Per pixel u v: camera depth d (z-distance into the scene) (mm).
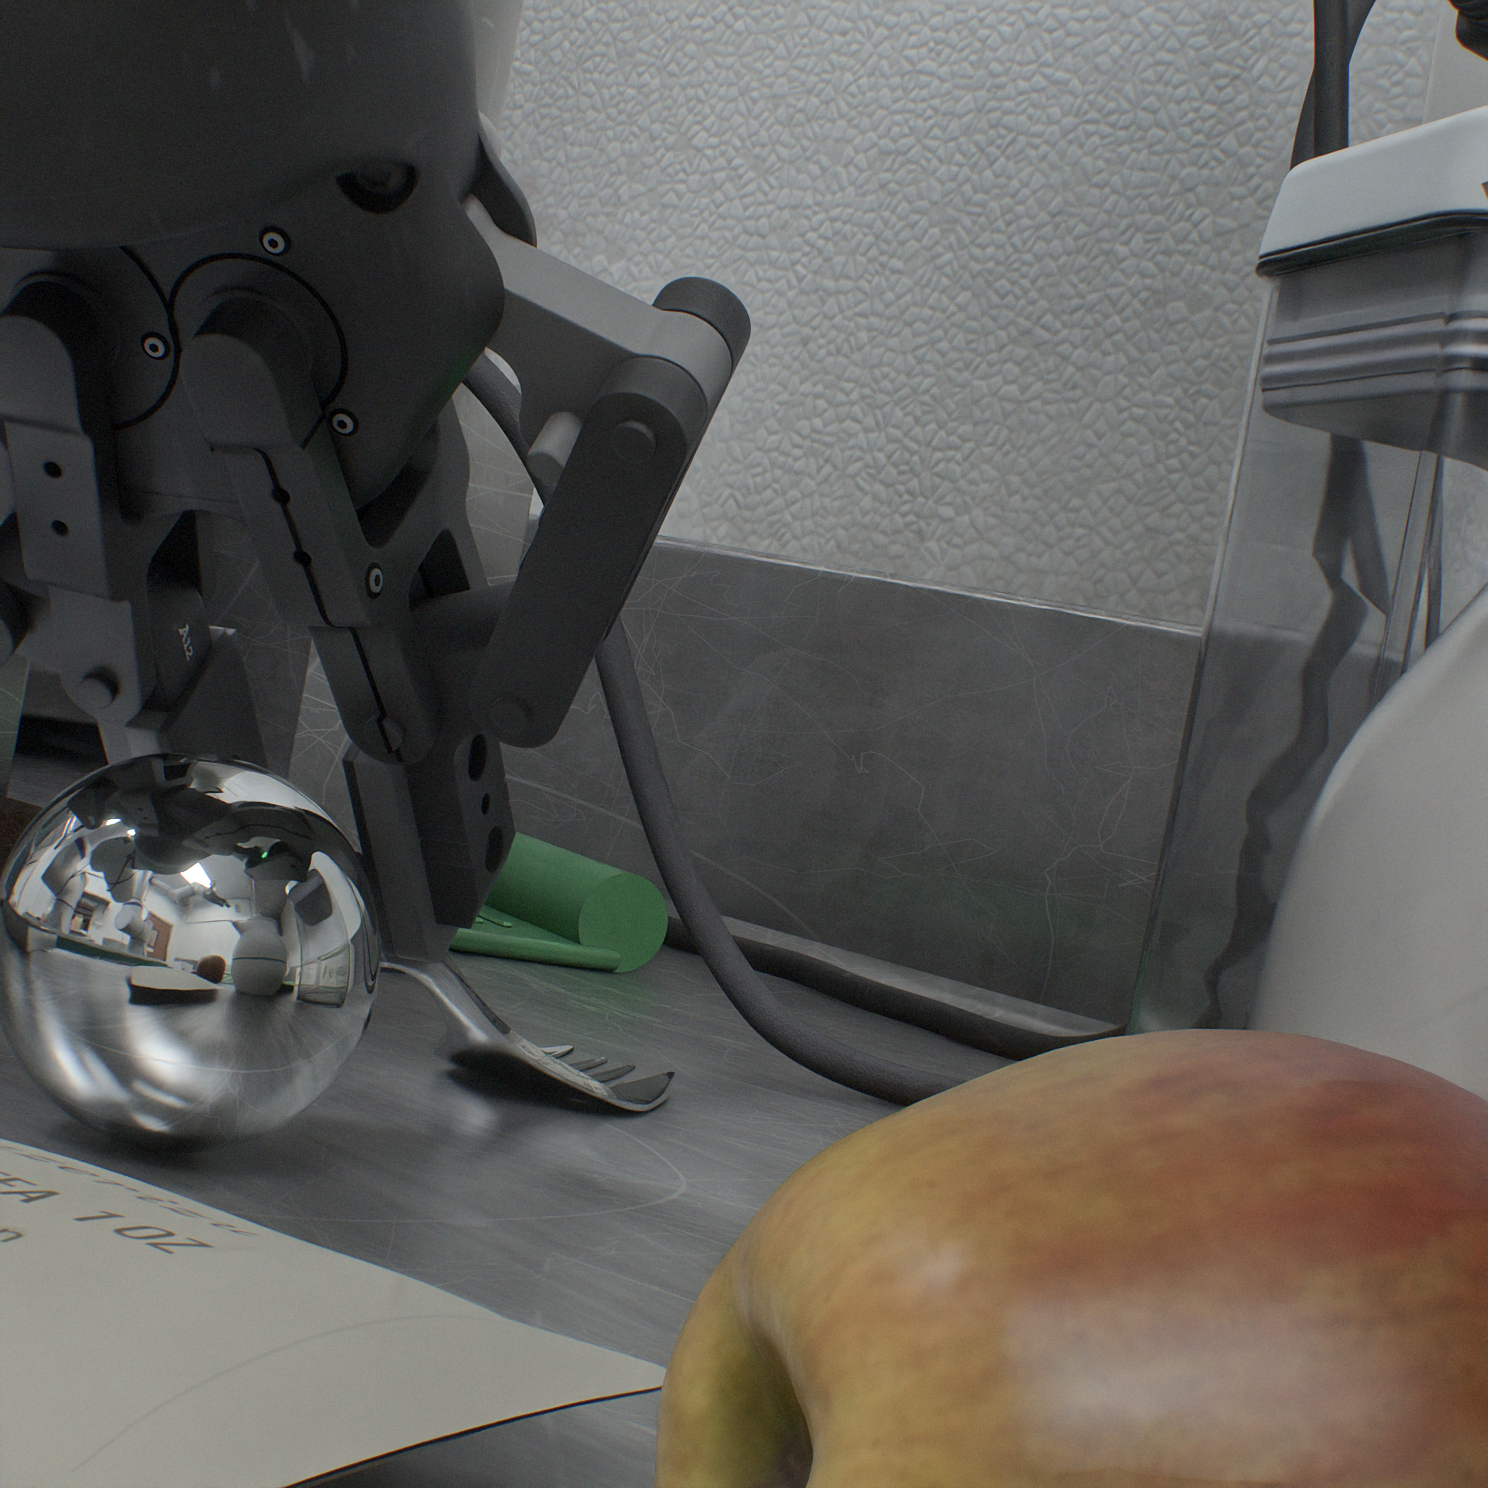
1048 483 796
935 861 764
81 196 320
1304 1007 246
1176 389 771
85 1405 222
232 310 353
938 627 771
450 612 397
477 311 349
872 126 851
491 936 678
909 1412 161
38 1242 244
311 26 318
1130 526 776
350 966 385
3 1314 230
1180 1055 180
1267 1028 254
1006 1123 174
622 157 920
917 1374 161
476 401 614
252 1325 242
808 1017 682
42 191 320
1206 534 760
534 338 355
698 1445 182
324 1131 433
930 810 767
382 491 375
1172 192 778
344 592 373
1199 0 777
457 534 396
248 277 354
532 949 682
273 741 950
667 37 913
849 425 846
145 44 310
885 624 784
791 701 803
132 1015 371
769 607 812
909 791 772
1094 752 734
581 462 355
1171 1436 159
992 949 749
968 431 816
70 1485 212
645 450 349
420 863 413
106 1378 226
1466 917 228
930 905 764
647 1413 312
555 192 939
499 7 604
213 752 422
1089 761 735
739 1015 662
